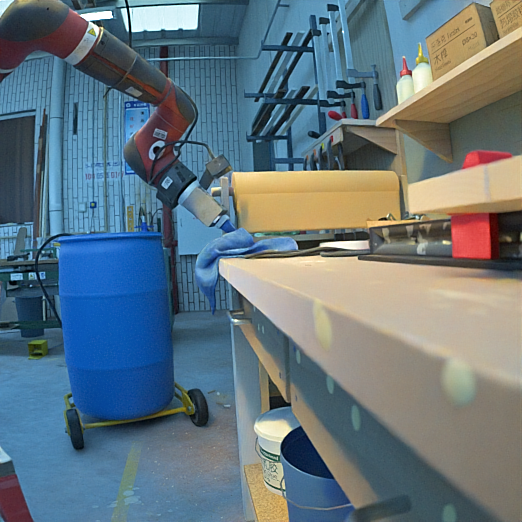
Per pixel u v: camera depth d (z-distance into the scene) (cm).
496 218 27.5
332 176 113.2
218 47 548.8
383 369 11.7
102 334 172.5
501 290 16.4
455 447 7.9
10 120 518.4
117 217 535.5
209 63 547.7
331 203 112.6
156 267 189.0
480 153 27.2
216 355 323.0
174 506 122.3
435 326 11.2
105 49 70.0
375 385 12.3
